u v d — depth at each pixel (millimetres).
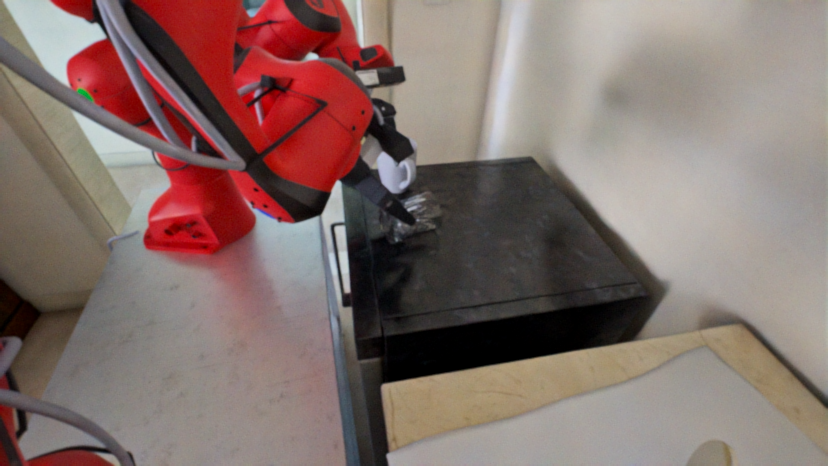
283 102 370
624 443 379
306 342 610
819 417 404
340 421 519
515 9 1027
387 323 553
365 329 545
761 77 452
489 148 1322
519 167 891
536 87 964
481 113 1335
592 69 747
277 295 681
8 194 1211
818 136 404
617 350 460
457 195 800
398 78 634
